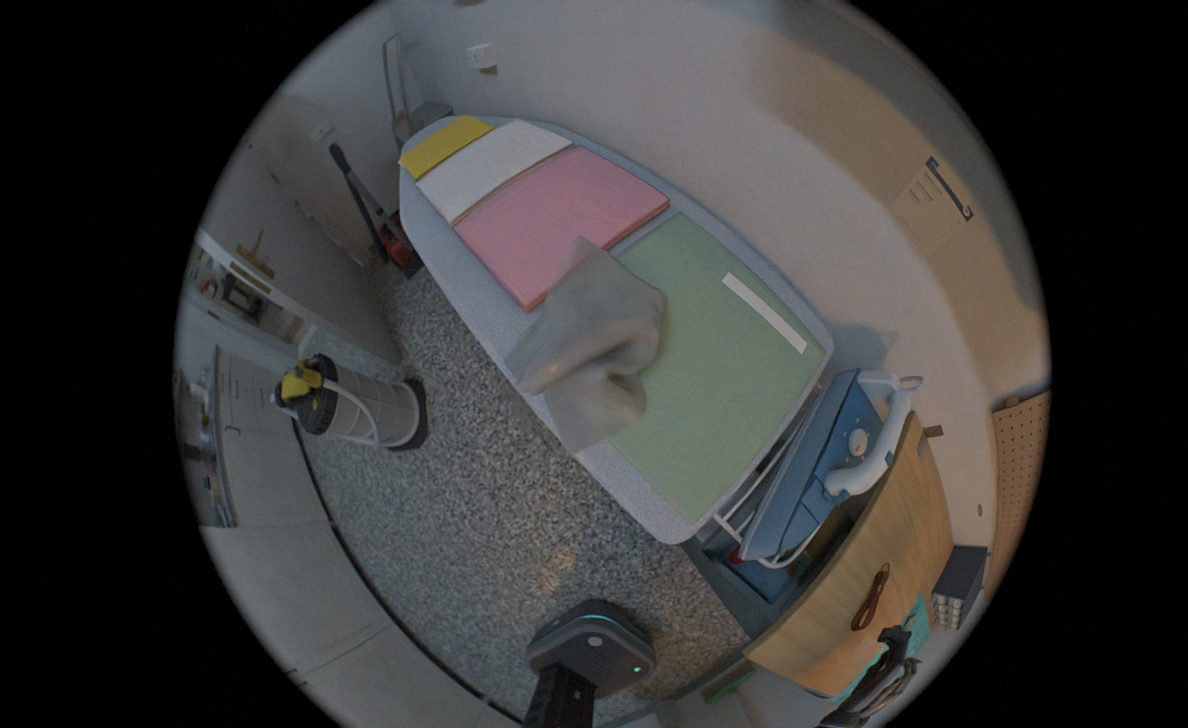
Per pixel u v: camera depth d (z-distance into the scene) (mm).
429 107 765
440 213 387
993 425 116
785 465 331
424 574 1028
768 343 356
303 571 531
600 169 398
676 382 345
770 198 327
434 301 1333
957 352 173
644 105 335
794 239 347
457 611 989
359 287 1186
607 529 1112
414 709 374
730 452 327
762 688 575
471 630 964
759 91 193
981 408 143
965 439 188
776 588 599
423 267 1383
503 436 1192
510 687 867
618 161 430
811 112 168
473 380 1243
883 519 259
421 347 1280
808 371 348
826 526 638
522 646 957
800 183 267
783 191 299
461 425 1200
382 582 987
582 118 452
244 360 704
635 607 1026
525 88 446
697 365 349
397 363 1239
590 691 662
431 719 378
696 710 653
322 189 738
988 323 101
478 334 360
